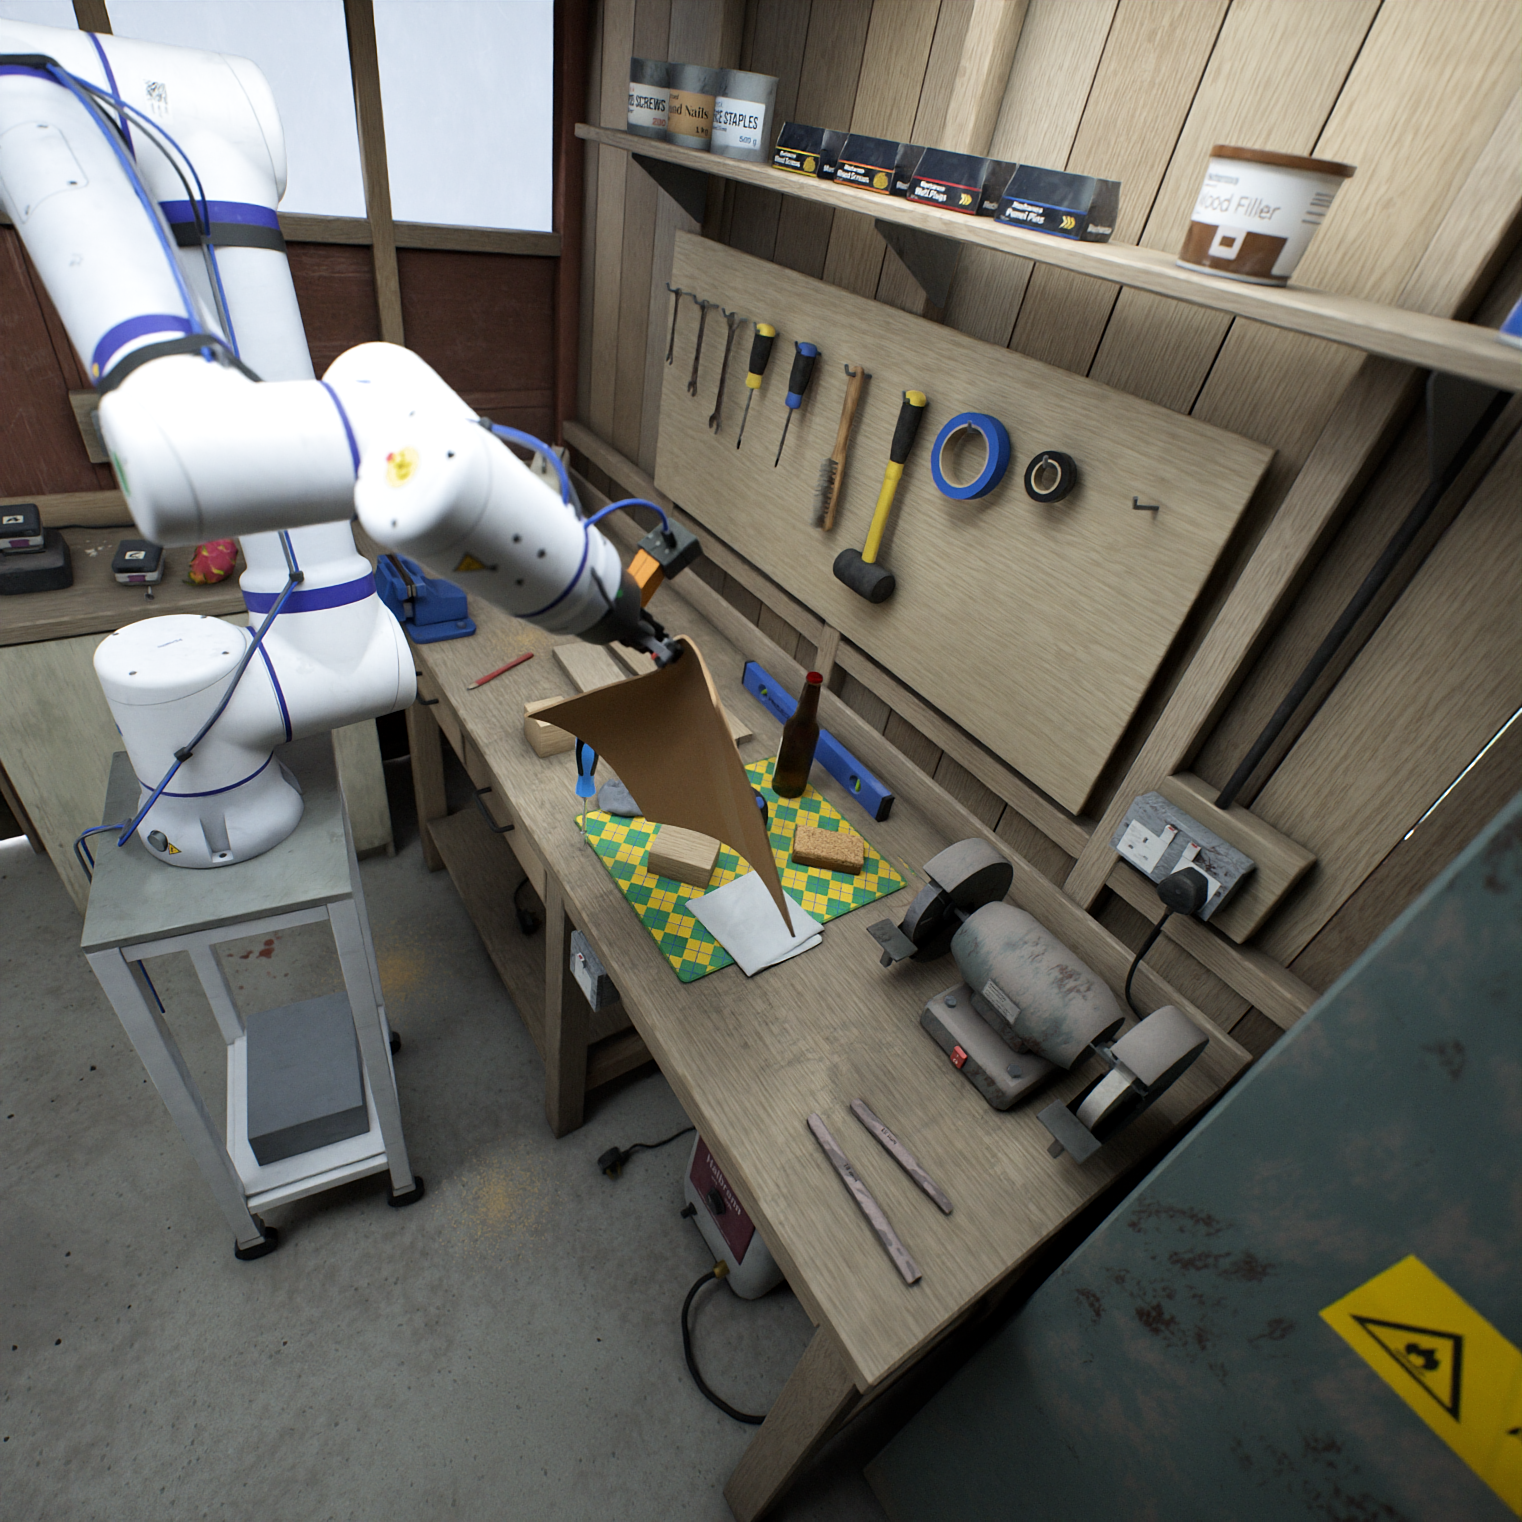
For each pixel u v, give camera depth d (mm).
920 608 1318
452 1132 1779
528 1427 1409
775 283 1416
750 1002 1085
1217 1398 723
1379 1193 566
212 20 1554
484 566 569
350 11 1587
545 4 1809
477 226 1940
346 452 584
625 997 1094
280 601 996
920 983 1148
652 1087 1922
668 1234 1678
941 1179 934
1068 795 1168
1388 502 830
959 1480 1121
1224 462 893
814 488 1461
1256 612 914
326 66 1676
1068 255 791
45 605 1566
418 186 1876
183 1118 1221
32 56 723
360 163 1758
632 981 1086
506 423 2256
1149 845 1050
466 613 1700
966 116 1059
